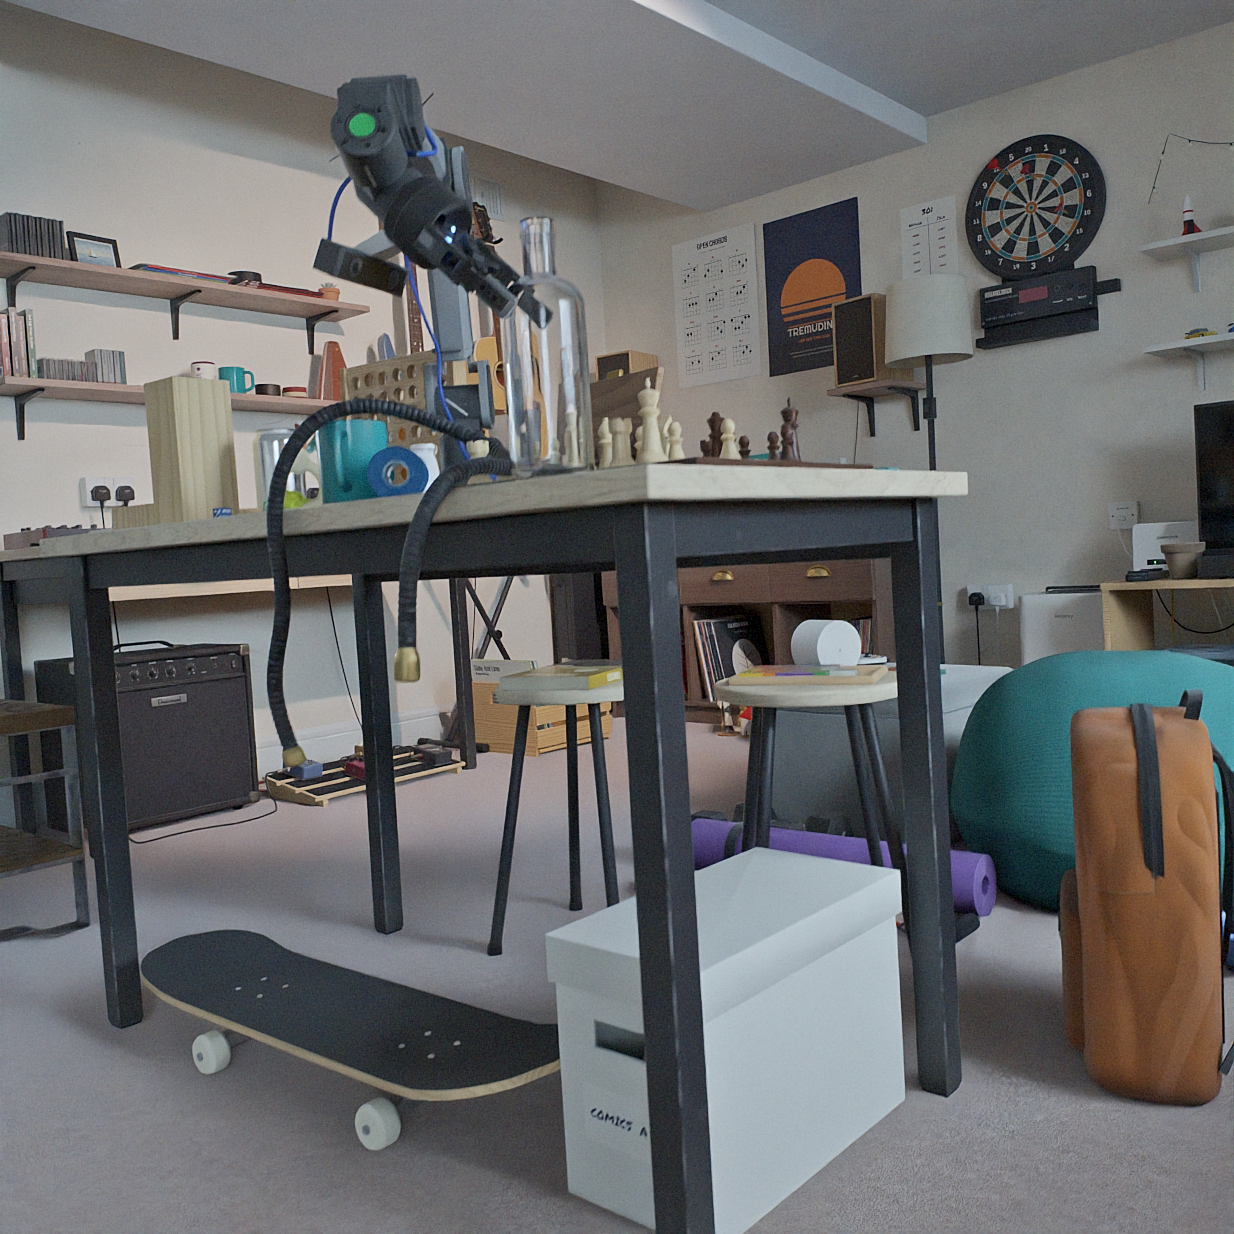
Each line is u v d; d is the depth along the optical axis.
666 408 4.905
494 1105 1.428
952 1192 1.175
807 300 4.405
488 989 1.810
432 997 1.543
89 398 3.355
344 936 2.119
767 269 4.516
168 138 3.597
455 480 1.091
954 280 3.664
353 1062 1.358
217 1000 1.590
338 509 1.215
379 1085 1.307
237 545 1.426
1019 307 3.837
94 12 2.747
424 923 2.164
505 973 1.875
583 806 3.071
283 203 3.902
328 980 1.642
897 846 1.707
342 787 3.366
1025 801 1.967
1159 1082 1.308
